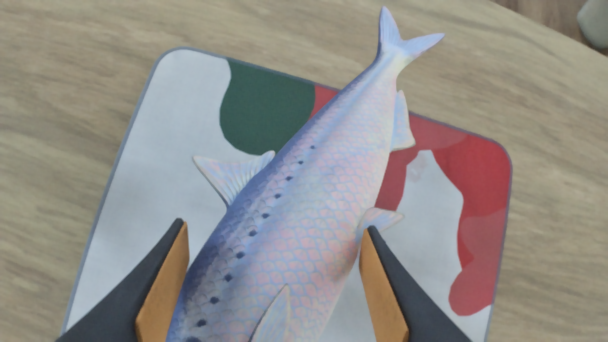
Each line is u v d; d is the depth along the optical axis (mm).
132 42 345
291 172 154
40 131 315
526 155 368
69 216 302
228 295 125
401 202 337
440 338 84
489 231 341
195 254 306
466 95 374
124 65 339
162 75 339
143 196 312
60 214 301
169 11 357
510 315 326
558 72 400
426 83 372
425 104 366
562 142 378
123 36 346
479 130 367
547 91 391
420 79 372
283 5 373
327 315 132
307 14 374
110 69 336
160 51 346
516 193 356
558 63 403
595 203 366
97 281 291
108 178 311
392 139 176
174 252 119
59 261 292
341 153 158
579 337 329
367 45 374
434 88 371
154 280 103
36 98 321
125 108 330
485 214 344
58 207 302
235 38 358
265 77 350
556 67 401
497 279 331
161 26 353
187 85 339
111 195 308
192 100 336
